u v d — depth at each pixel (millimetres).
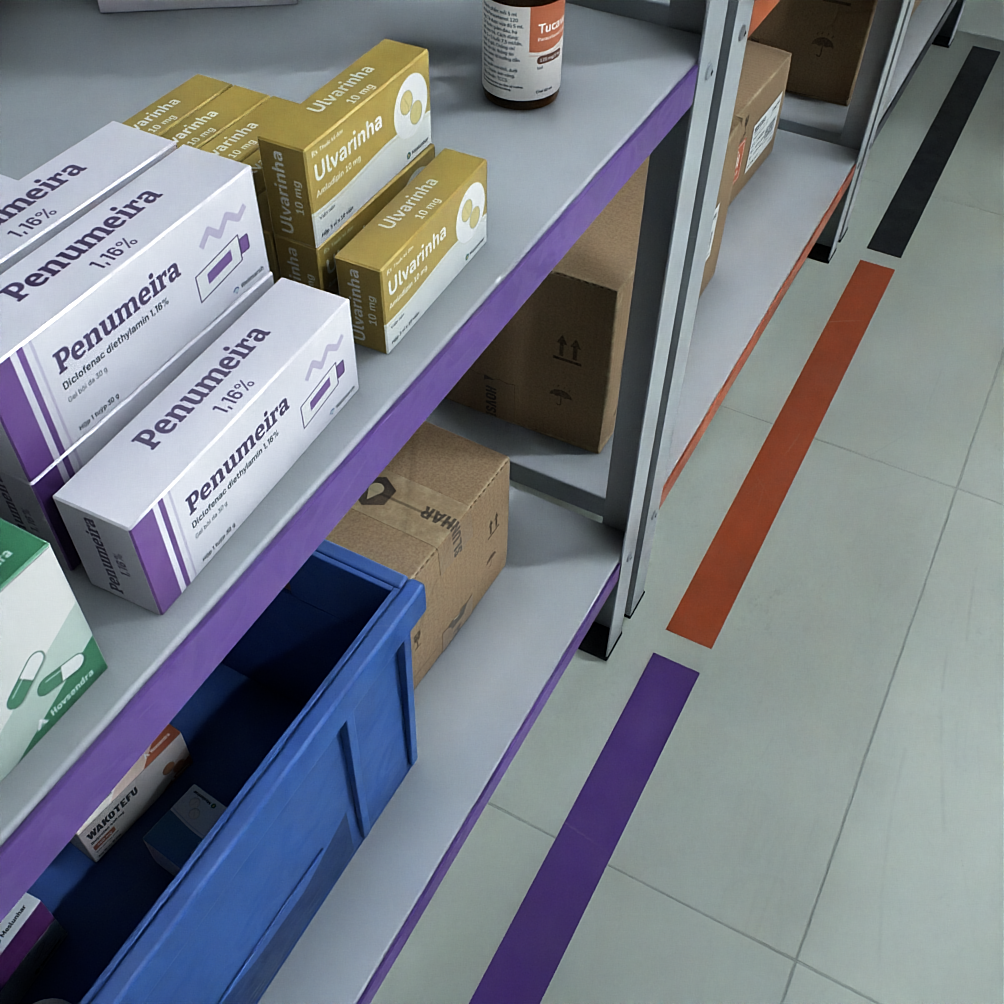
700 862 932
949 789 980
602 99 579
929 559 1161
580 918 898
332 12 647
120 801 749
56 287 321
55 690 315
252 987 680
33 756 314
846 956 880
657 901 909
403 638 658
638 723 1022
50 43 616
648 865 930
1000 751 1007
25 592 288
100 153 372
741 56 686
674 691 1046
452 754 823
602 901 908
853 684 1054
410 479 827
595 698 1041
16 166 528
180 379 359
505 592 927
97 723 322
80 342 324
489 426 1065
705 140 705
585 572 943
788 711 1033
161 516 328
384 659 642
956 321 1436
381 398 419
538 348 976
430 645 847
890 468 1252
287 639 775
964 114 1806
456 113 567
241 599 364
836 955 880
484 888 915
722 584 1135
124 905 738
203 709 842
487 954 878
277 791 570
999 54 1956
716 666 1067
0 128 553
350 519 799
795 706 1037
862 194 1641
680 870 927
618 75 597
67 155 371
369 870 761
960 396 1336
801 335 1413
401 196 439
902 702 1041
